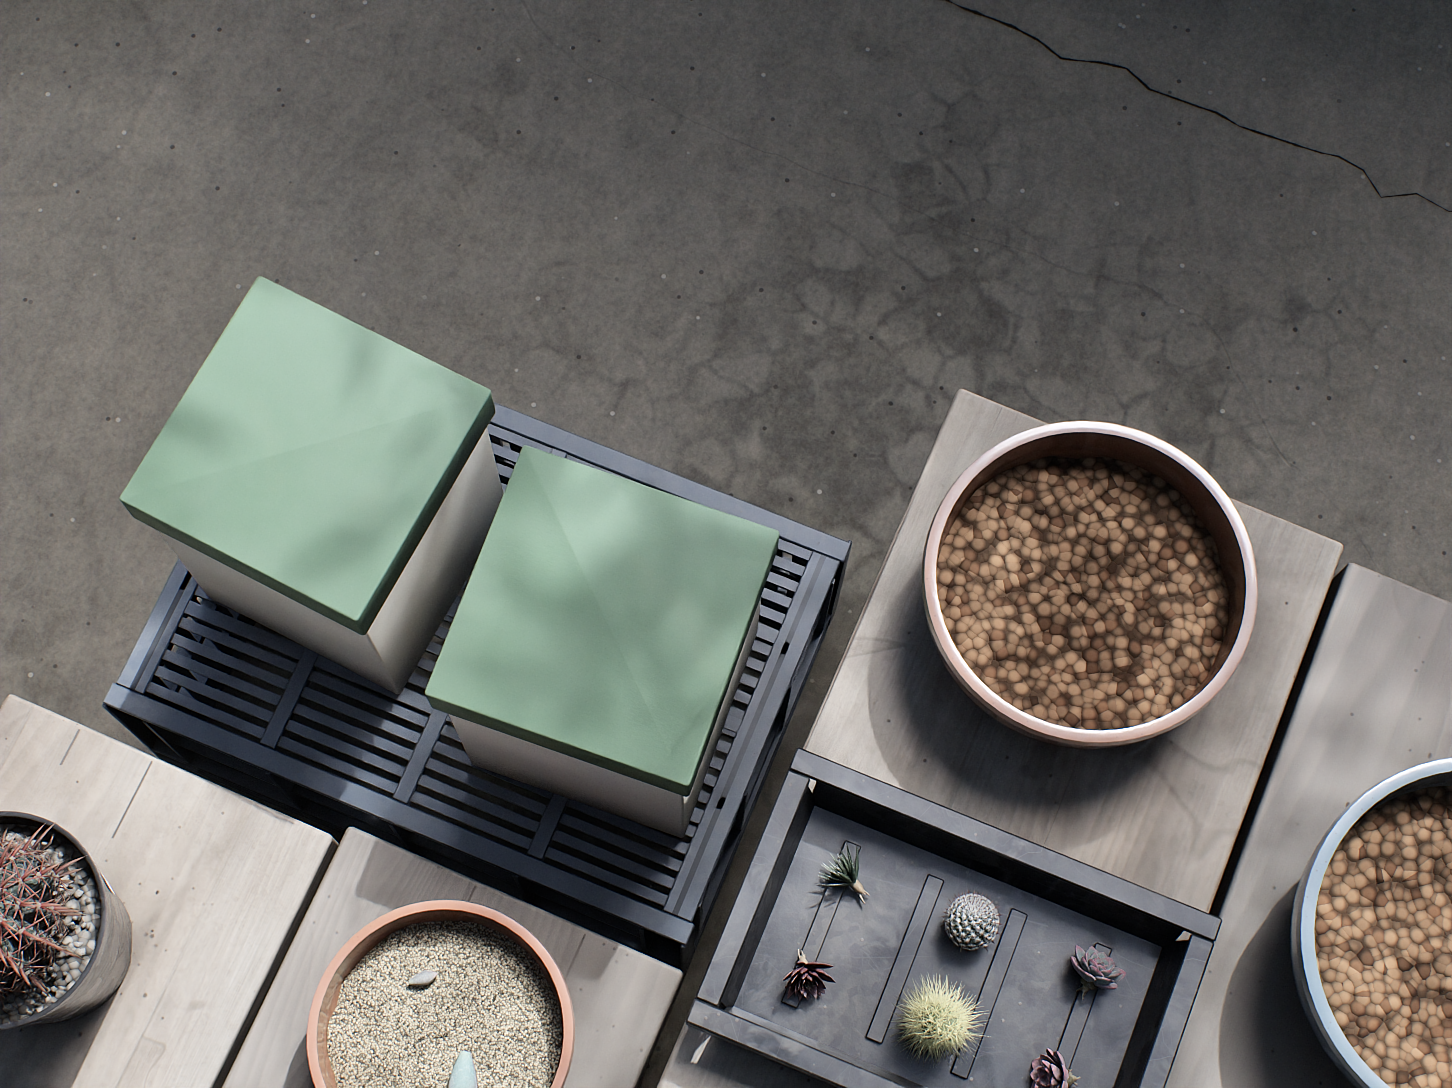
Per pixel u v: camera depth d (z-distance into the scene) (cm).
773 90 159.1
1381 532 150.5
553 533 114.0
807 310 154.3
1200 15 161.3
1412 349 154.2
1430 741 104.0
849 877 100.2
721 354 153.3
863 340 153.8
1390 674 104.8
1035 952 100.7
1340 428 152.5
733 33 160.3
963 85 159.4
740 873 143.2
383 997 115.6
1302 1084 99.5
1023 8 161.2
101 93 158.1
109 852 120.5
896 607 105.4
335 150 157.2
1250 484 151.3
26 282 154.0
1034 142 158.2
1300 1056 99.8
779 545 134.0
